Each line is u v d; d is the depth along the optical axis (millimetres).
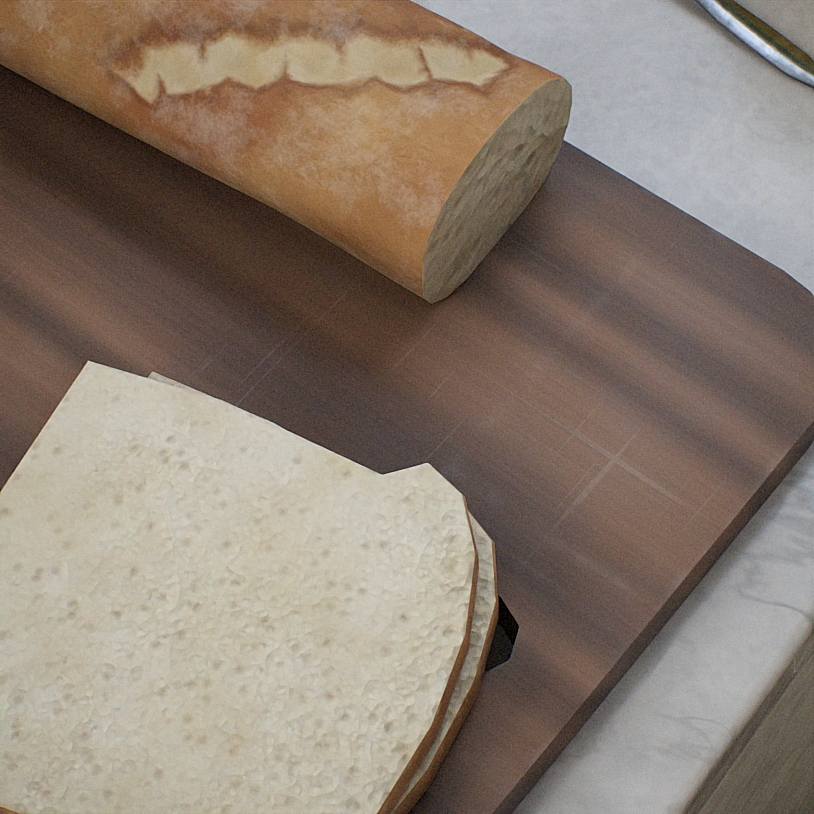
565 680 437
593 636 442
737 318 484
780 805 642
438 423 472
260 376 481
